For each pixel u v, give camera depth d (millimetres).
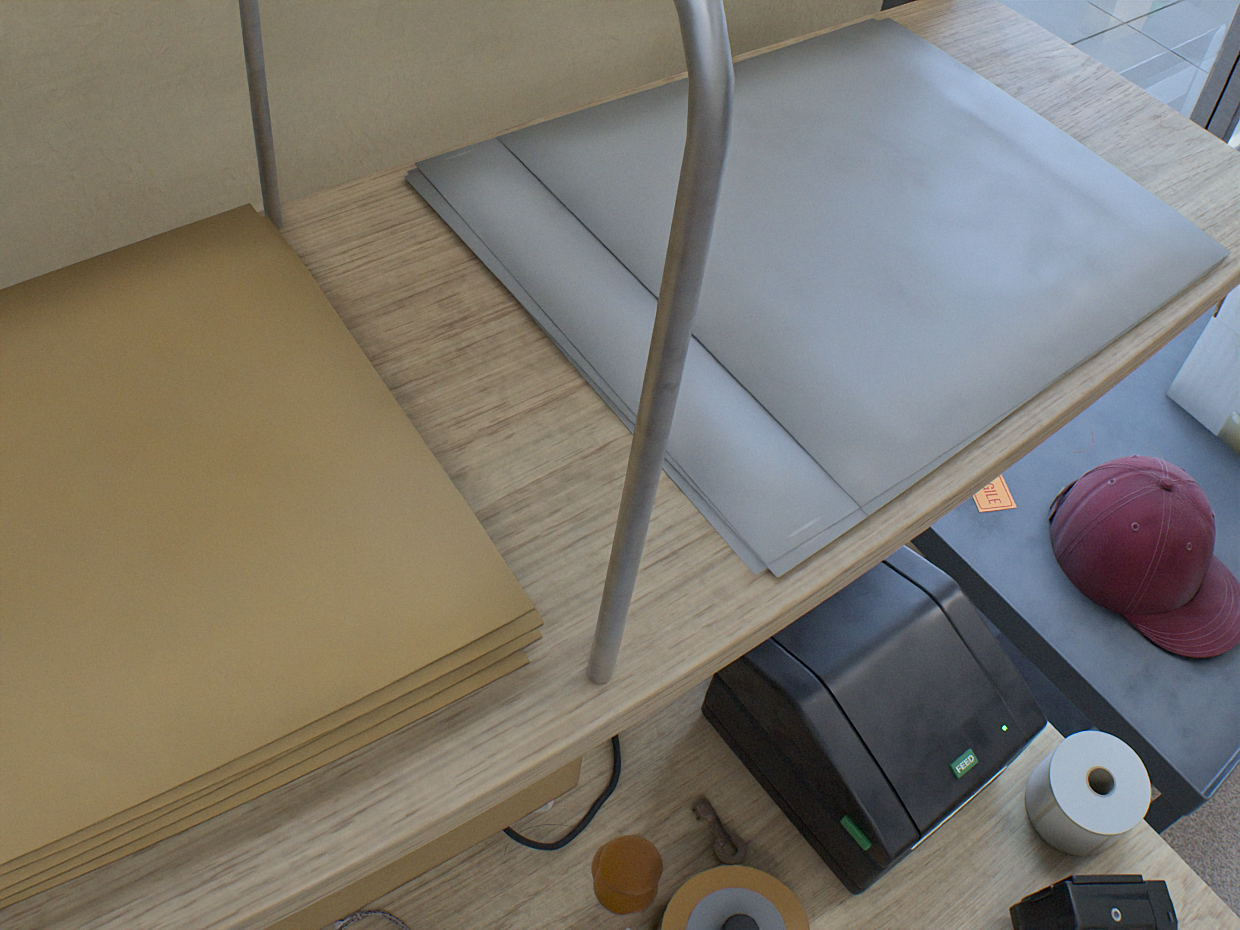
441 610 303
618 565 276
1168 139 574
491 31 610
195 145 543
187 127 534
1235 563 1109
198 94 527
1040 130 562
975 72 604
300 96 563
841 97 573
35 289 395
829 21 782
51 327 376
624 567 276
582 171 510
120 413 347
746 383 412
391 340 428
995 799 823
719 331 433
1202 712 966
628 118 547
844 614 814
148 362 365
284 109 562
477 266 463
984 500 1181
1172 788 890
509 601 308
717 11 179
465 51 608
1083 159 543
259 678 282
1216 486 1197
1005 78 611
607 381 411
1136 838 787
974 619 810
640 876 776
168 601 295
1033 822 801
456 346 427
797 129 547
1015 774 840
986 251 480
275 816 282
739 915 692
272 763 285
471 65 617
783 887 722
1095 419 1280
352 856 274
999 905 751
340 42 557
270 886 266
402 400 404
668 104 559
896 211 499
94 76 488
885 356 426
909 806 716
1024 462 1225
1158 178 543
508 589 310
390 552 314
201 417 348
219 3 504
